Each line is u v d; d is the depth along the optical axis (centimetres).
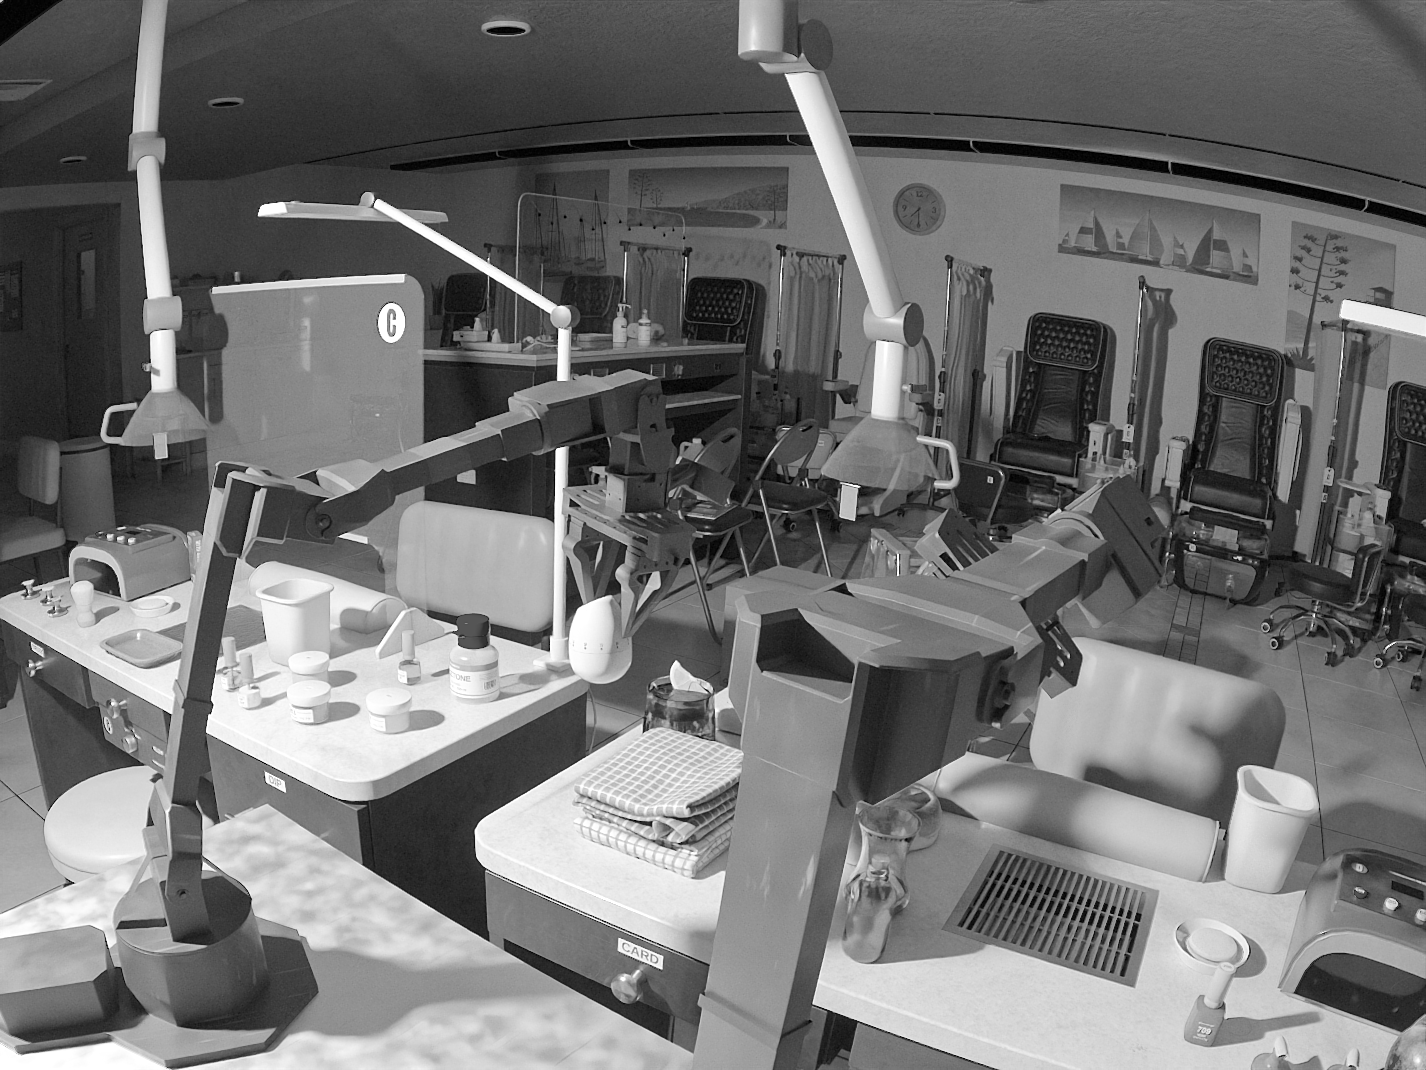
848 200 108.3
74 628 155.9
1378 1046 65.2
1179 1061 68.3
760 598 38.2
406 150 689.8
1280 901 88.7
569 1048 75.4
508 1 259.7
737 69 347.8
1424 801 257.7
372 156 713.0
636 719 313.9
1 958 70.0
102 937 75.0
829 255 656.7
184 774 70.8
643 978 93.3
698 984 89.9
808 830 35.4
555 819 106.1
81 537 476.2
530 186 808.5
